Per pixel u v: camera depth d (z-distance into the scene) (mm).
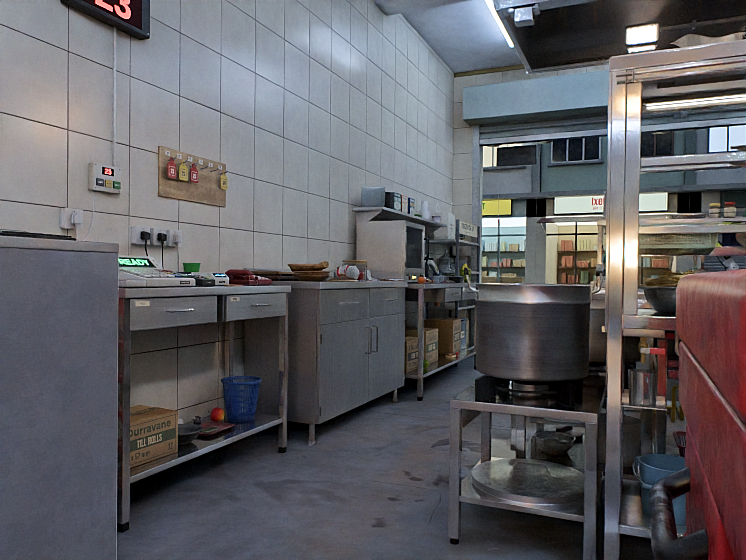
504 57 6500
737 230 1746
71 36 2301
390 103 5252
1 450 1437
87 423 1661
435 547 1995
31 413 1506
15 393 1467
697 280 547
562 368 1944
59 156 2261
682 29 2837
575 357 1966
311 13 3971
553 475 2141
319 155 4100
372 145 4912
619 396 1676
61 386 1584
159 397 2756
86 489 1661
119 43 2513
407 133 5649
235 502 2369
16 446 1471
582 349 1989
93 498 1683
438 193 6552
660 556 481
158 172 2722
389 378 4033
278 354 3234
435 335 5074
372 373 3771
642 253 2036
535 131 6605
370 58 4849
